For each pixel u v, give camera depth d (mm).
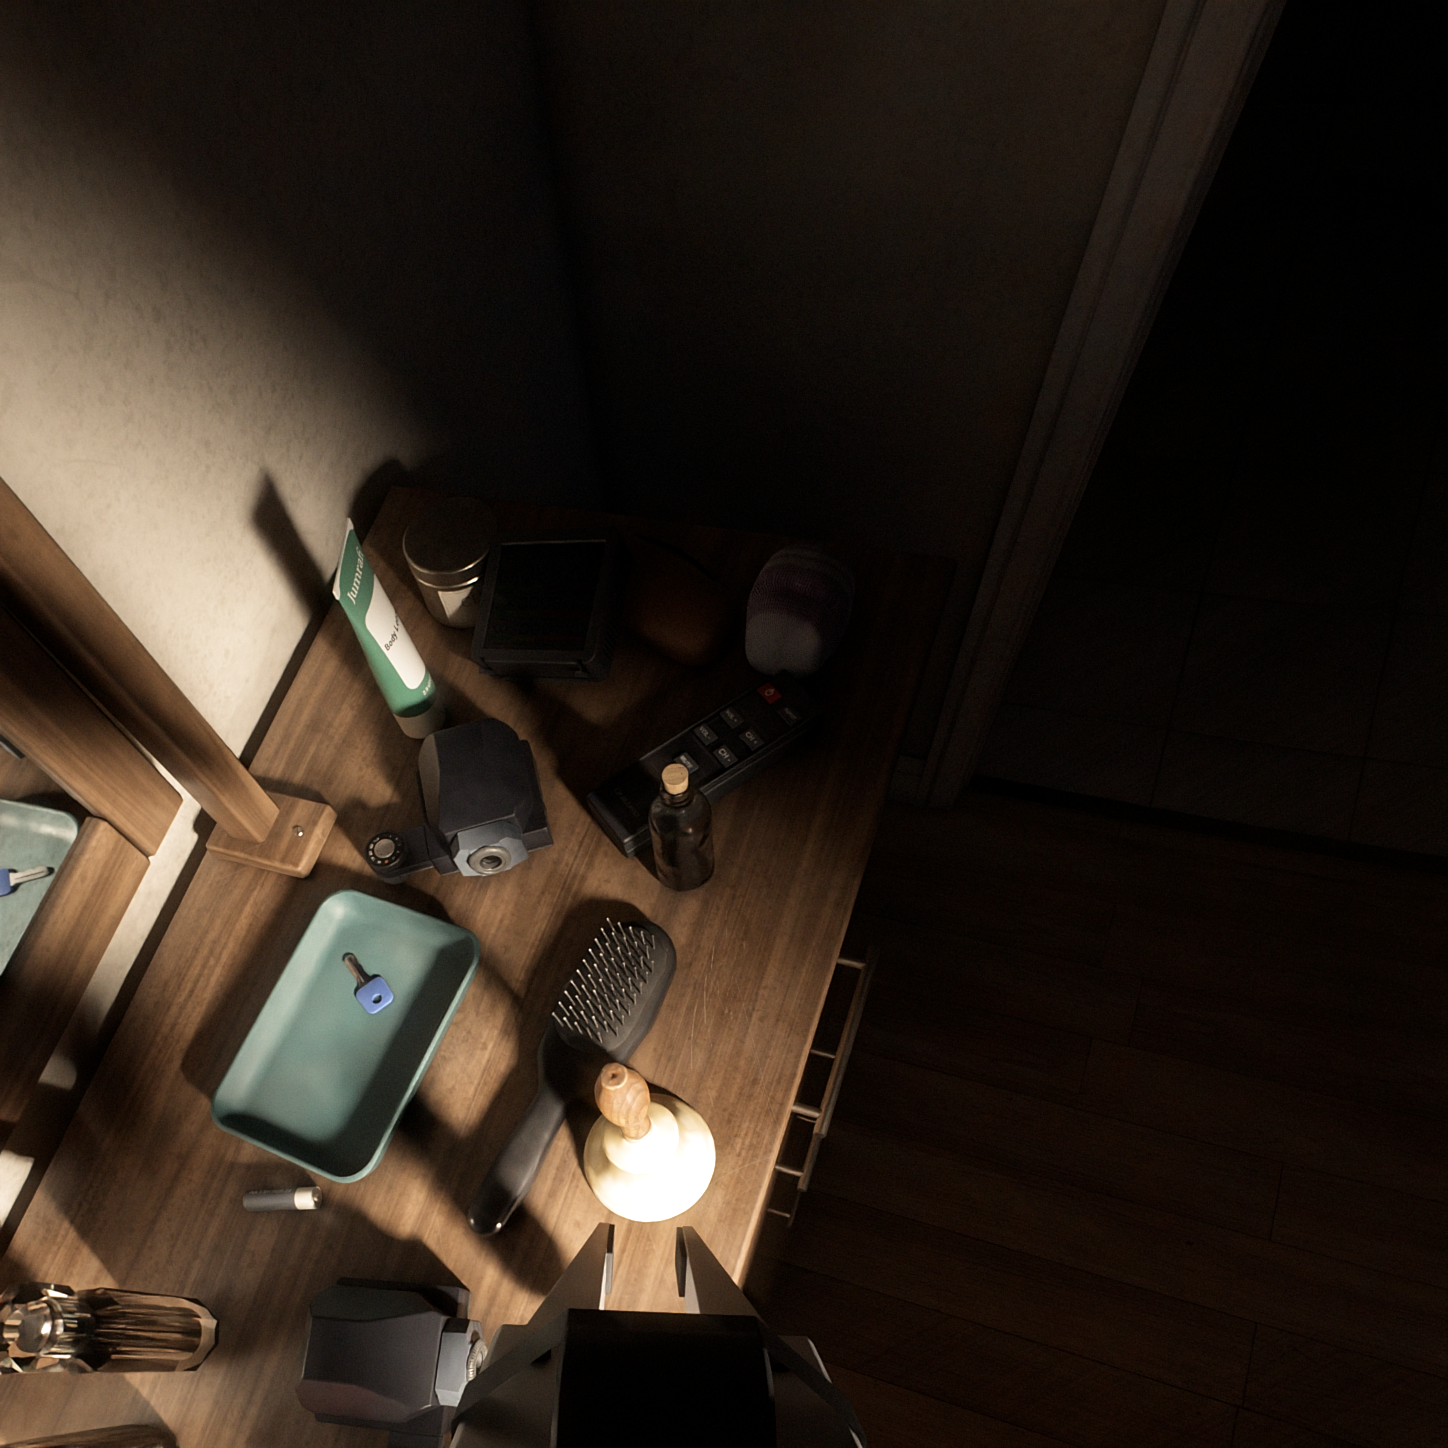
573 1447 122
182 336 537
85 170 467
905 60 720
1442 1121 1266
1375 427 1601
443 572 615
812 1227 1351
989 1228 1313
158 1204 566
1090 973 1399
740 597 635
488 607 615
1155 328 1736
